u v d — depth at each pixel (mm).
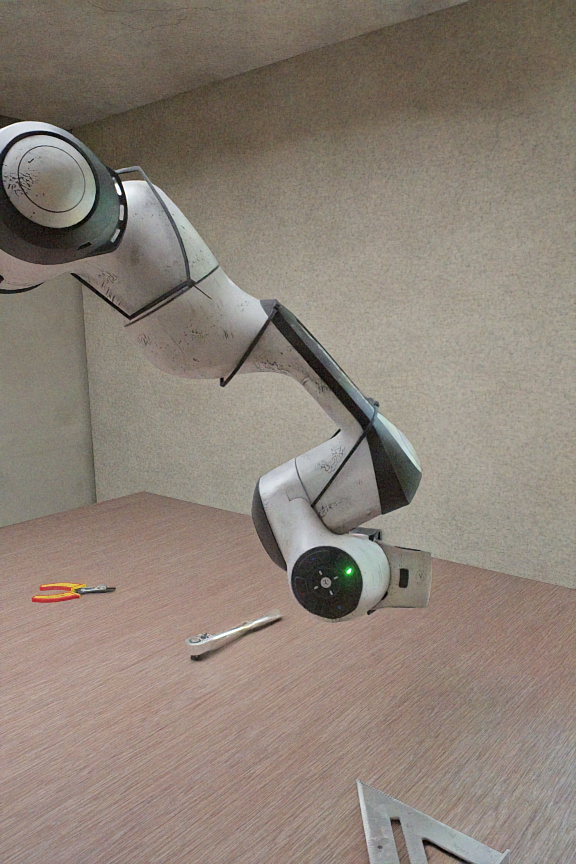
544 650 1032
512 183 1382
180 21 1439
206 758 795
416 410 1596
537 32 1309
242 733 842
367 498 689
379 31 1514
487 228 1428
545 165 1337
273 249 1790
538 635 1081
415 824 672
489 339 1461
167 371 653
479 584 1293
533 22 1310
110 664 1020
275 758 792
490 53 1370
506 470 1479
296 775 761
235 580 1342
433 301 1529
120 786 748
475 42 1386
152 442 2212
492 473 1501
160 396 2155
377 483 681
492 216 1418
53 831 682
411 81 1484
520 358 1425
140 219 592
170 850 655
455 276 1488
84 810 712
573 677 952
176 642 1087
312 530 670
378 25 1480
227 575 1369
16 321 2152
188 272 598
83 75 1740
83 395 2371
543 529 1447
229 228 1874
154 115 1992
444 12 1416
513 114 1360
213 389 2003
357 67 1561
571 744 803
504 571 1516
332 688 941
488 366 1471
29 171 483
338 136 1619
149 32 1490
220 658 1032
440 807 705
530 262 1383
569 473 1396
